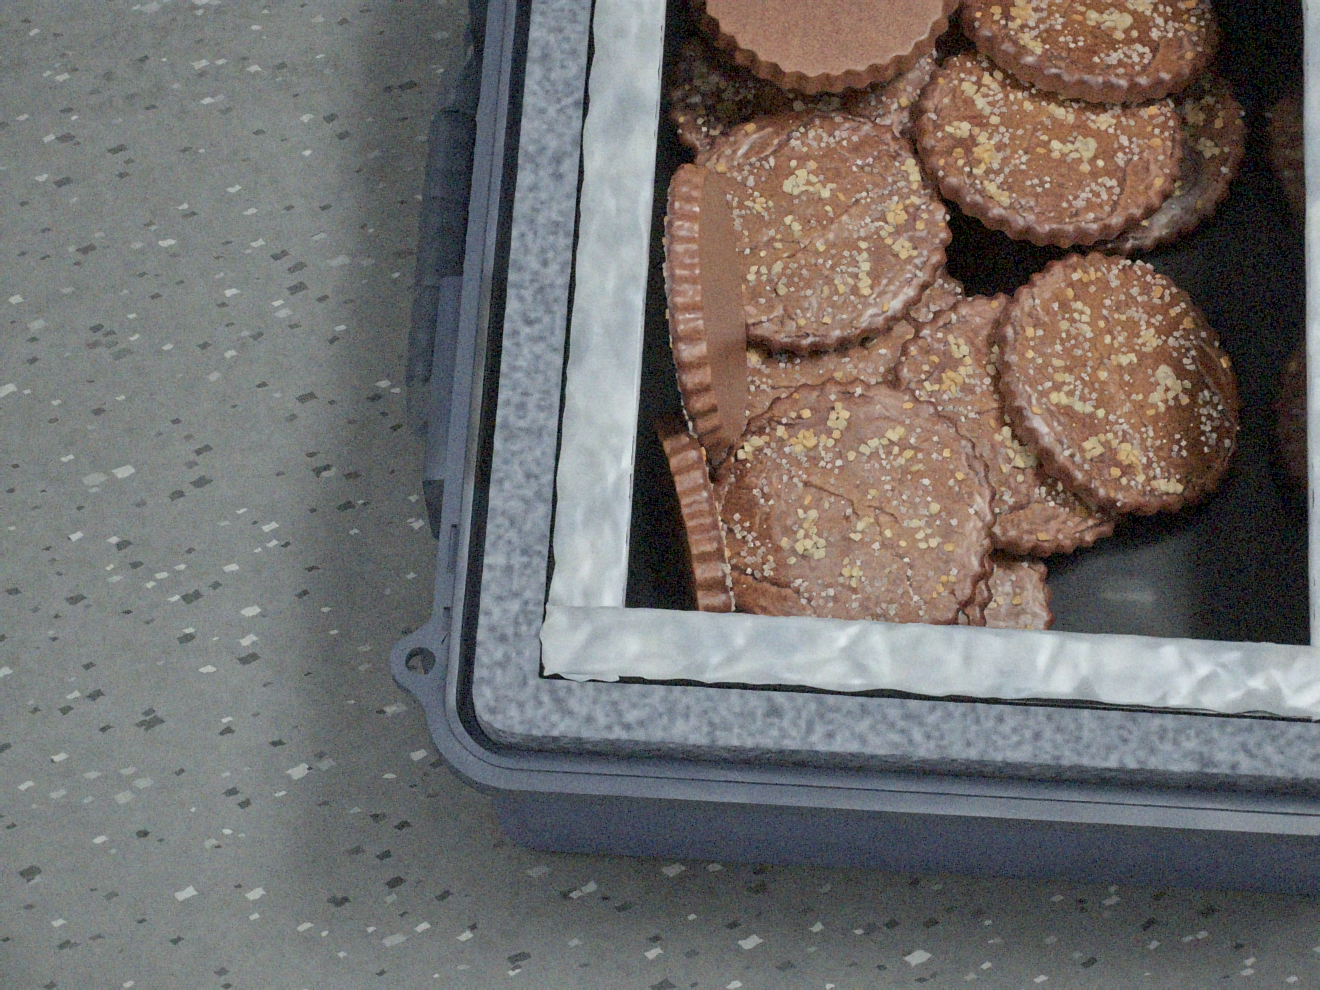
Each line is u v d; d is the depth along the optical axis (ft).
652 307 4.350
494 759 3.784
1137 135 4.375
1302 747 3.759
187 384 4.482
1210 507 4.314
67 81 4.653
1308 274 3.979
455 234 4.367
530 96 4.065
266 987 4.178
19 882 4.227
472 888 4.225
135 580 4.378
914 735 3.764
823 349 4.260
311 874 4.231
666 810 3.977
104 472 4.435
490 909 4.215
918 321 4.311
